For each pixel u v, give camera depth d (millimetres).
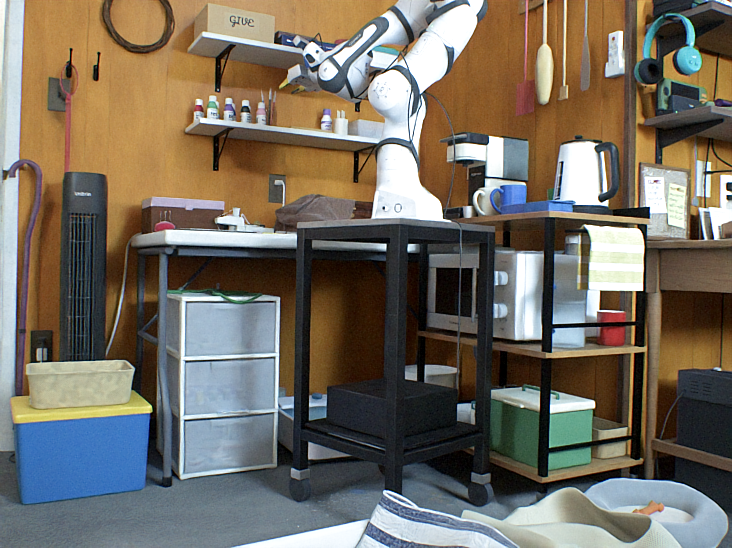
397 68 1722
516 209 1824
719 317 2187
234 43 2364
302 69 2013
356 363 2850
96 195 2118
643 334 1866
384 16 1850
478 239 1760
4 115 2202
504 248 2092
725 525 1548
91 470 1804
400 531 1002
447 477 2068
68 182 2096
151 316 2446
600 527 1267
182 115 2483
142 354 2330
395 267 1554
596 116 2079
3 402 2212
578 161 1864
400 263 1550
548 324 1696
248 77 2599
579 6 2142
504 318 1879
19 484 1729
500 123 2491
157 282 2454
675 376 2086
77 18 2301
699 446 1861
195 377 2527
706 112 1767
